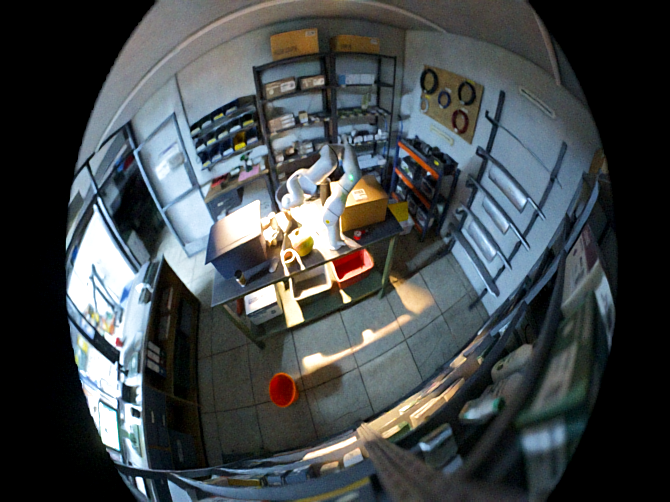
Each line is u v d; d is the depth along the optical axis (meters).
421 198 2.245
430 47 1.370
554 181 0.600
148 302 0.956
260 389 1.523
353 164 0.803
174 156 1.513
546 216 0.789
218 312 1.973
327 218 1.008
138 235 3.073
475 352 0.818
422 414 0.593
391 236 1.368
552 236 0.749
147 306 0.932
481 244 1.652
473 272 2.024
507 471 0.077
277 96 1.528
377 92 2.235
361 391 1.536
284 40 1.136
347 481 0.333
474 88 1.111
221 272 1.076
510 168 1.103
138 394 0.492
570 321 0.110
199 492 0.210
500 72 0.720
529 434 0.077
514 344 0.463
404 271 2.249
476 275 1.974
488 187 1.479
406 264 2.306
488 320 1.656
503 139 1.066
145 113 0.807
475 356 0.805
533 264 1.042
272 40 1.086
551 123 0.419
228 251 0.981
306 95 1.976
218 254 0.962
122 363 0.546
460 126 1.539
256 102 1.756
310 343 1.807
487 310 1.834
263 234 1.294
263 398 1.476
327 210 0.977
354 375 1.623
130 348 0.666
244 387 1.515
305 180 2.238
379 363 1.673
